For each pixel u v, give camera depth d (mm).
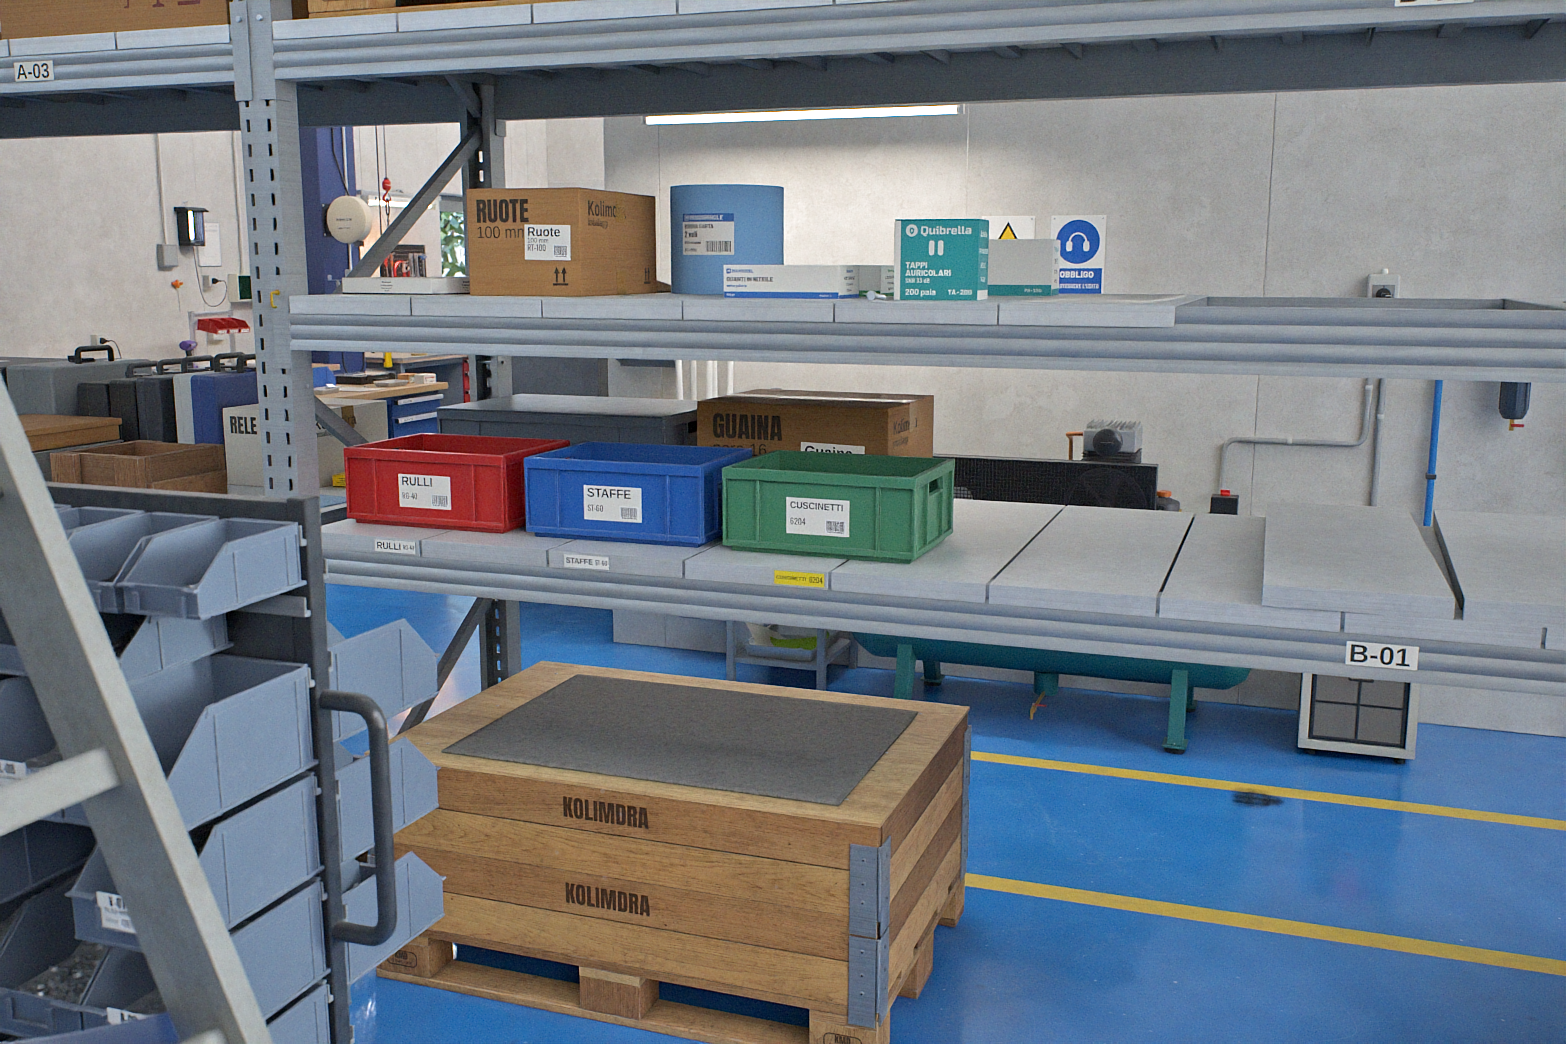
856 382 5612
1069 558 2788
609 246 3035
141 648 1597
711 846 2914
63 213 8889
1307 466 5091
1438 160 4785
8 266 8536
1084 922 3553
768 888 2885
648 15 2601
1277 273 5017
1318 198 4931
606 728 3334
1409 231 4851
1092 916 3586
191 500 1719
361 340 2938
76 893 1549
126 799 1110
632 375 5939
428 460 3049
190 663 1701
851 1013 2864
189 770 1518
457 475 3040
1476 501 4922
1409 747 4638
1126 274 5193
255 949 1635
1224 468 5168
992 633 2581
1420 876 3825
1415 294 4878
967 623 2590
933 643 5071
